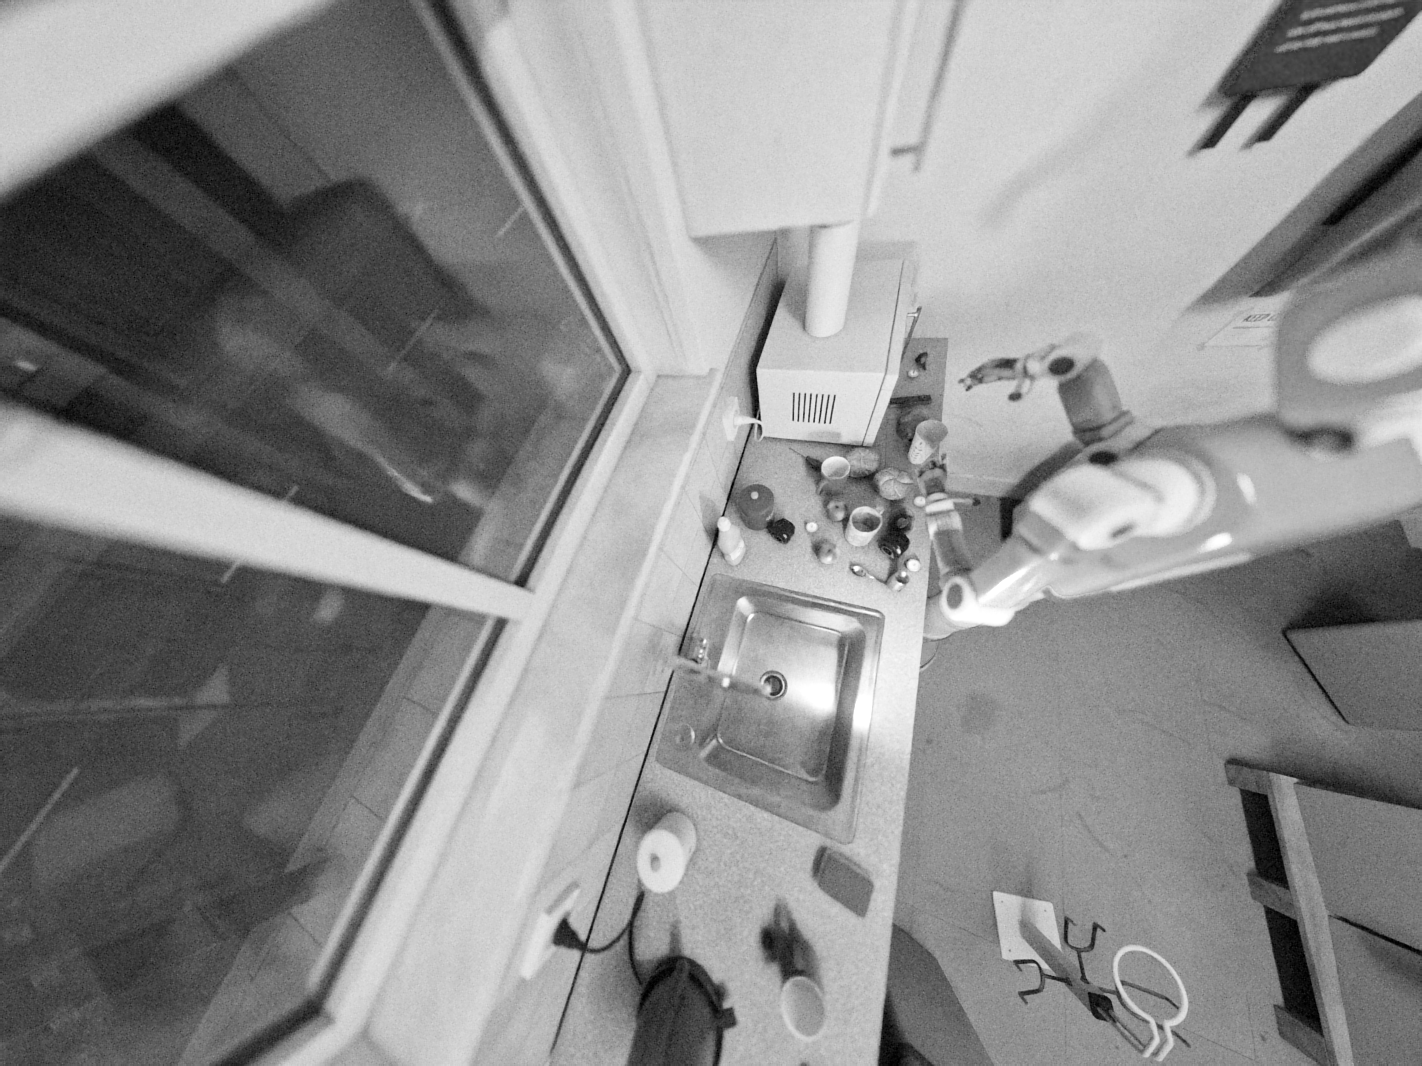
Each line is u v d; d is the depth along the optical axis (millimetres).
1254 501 301
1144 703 1291
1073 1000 1053
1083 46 575
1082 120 643
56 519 190
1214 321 856
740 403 950
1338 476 289
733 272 726
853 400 834
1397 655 1028
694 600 949
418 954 418
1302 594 1307
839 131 376
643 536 586
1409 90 526
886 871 627
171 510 211
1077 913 1123
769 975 607
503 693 507
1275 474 299
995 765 1322
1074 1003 1051
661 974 630
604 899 706
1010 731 1352
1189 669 1299
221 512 230
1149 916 1085
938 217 833
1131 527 349
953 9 309
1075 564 404
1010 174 734
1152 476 346
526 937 478
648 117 386
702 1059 518
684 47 352
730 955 629
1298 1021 916
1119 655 1366
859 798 677
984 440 1428
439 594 387
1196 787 1173
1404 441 286
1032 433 1326
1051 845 1201
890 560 847
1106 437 542
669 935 660
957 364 1163
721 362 769
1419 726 1004
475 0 301
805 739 884
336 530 290
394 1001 404
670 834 639
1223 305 823
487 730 492
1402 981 804
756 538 952
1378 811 885
